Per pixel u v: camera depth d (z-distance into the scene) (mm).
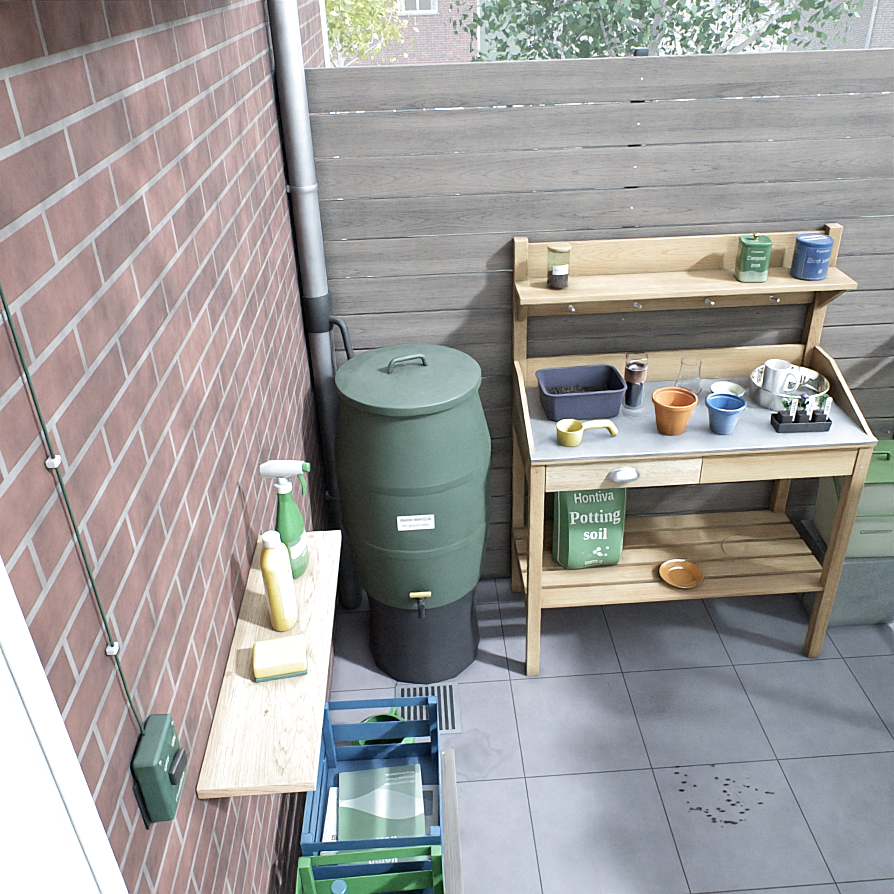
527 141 2500
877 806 2458
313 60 3365
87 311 943
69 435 879
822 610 2863
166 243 1256
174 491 1232
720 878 2279
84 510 907
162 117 1268
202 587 1354
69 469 875
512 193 2578
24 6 825
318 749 1322
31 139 826
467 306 2750
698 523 3152
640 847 2362
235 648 1510
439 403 2354
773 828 2404
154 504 1139
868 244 2734
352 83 2388
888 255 2758
